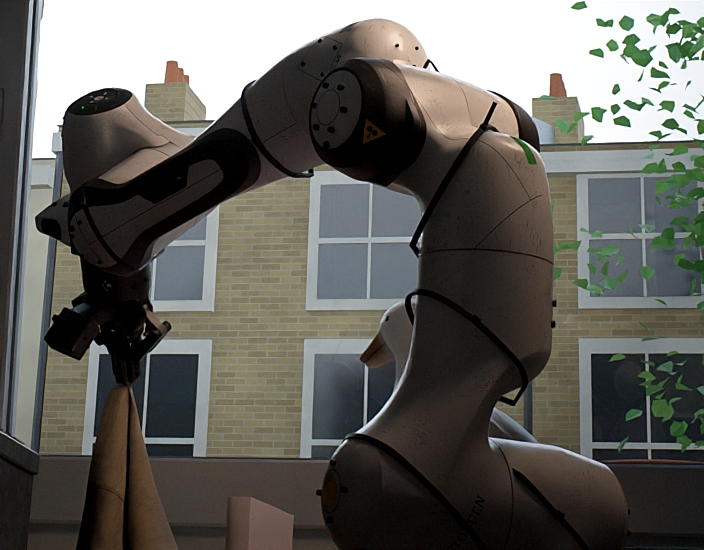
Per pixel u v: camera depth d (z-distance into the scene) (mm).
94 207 1918
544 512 1508
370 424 1528
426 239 1593
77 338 2065
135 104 2024
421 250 1600
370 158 1625
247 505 1912
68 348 2062
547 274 1574
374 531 1469
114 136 2010
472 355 1529
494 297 1543
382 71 1643
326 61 1767
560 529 1509
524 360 1536
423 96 1645
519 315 1544
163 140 1998
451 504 1479
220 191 1837
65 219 2088
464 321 1541
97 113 2004
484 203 1570
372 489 1472
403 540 1473
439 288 1563
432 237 1586
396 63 1741
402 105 1626
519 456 1530
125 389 2178
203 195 1848
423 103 1639
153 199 1877
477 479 1494
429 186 1613
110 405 2166
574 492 1525
